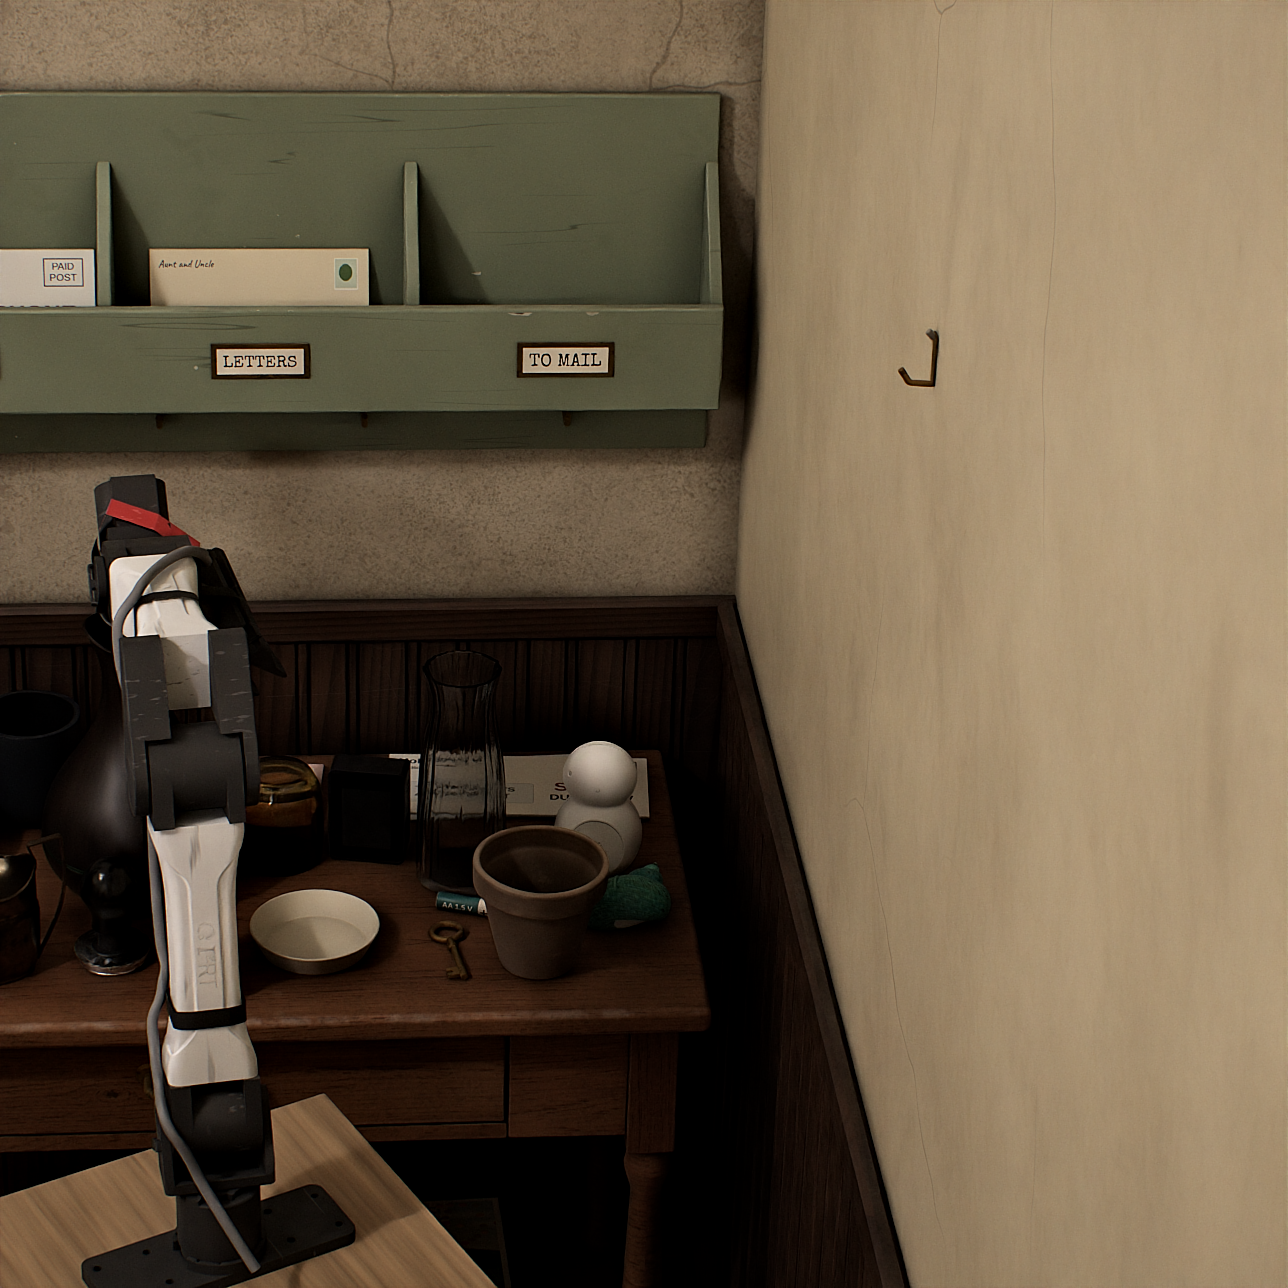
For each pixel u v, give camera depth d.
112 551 2.643
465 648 3.195
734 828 3.141
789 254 2.822
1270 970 1.444
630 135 2.977
